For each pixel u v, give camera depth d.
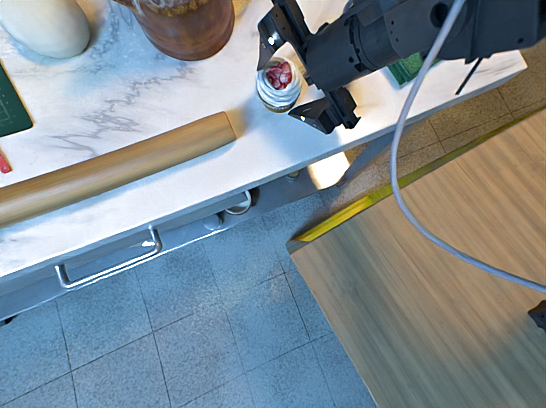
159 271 1.250
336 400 1.175
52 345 1.218
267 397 1.179
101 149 0.411
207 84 0.424
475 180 0.360
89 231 0.395
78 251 0.411
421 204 0.356
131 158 0.363
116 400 1.187
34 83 0.424
